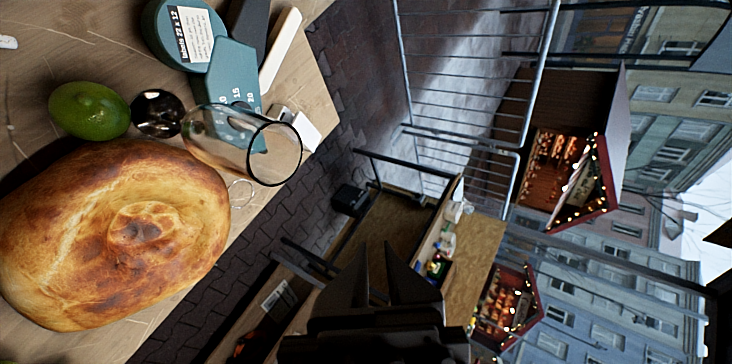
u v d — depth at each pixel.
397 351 0.110
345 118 2.001
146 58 0.298
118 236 0.311
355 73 1.946
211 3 0.332
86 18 0.255
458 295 1.770
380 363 0.113
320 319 0.123
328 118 0.561
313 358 0.114
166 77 0.317
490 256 1.869
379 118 2.377
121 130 0.263
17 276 0.237
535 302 10.133
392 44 2.213
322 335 0.112
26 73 0.237
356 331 0.112
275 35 0.385
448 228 1.896
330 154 1.980
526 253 4.357
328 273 2.113
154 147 0.298
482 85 4.850
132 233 0.321
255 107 0.374
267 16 0.357
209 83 0.318
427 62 2.819
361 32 1.869
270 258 1.788
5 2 0.215
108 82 0.279
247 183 0.449
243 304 1.713
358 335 0.111
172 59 0.285
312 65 0.487
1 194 0.245
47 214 0.236
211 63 0.313
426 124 3.269
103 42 0.268
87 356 0.336
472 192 7.074
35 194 0.233
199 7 0.290
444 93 3.457
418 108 2.961
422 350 0.111
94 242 0.276
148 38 0.282
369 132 2.313
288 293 1.809
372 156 2.092
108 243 0.301
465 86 4.074
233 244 1.521
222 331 1.636
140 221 0.326
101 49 0.269
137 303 0.324
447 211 1.623
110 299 0.299
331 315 0.123
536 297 10.204
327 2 0.744
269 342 1.807
